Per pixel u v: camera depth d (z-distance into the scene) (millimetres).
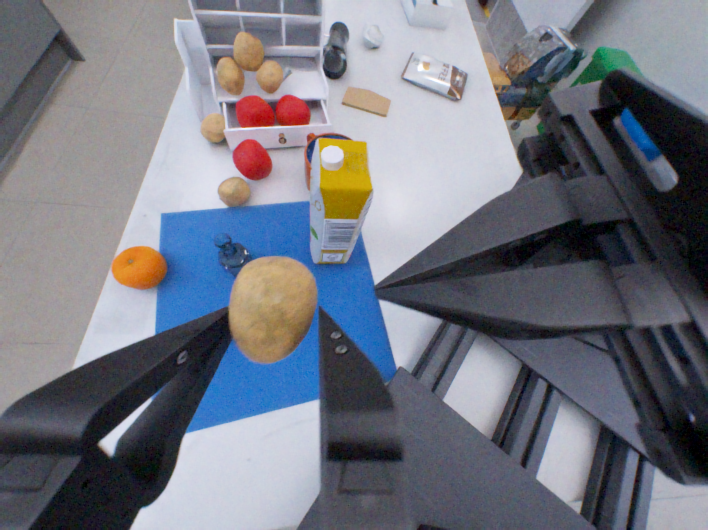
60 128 1251
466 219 98
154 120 1354
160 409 92
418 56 628
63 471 55
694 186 82
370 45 640
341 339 99
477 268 115
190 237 391
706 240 81
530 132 1805
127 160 1241
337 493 55
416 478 280
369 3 730
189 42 440
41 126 1240
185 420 95
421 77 601
